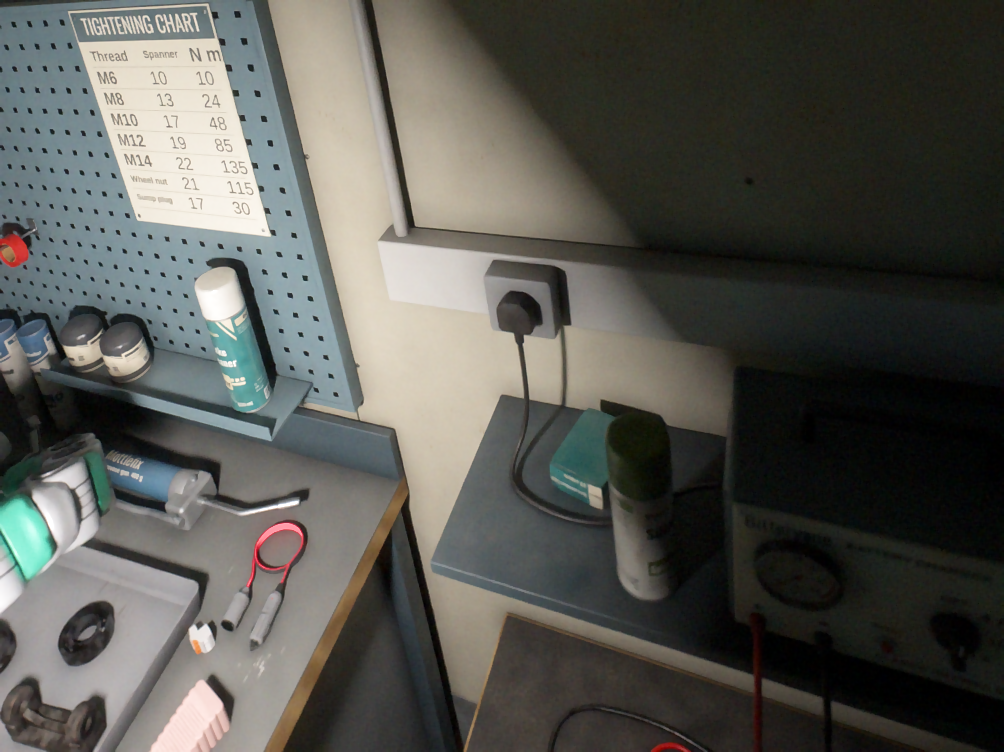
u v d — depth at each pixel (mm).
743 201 814
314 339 1150
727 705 1080
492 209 956
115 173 1196
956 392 797
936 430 648
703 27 762
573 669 1156
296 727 1011
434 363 1105
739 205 818
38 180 1293
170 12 1010
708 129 800
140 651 1012
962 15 664
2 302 1509
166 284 1253
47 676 1001
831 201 775
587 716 1095
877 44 701
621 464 710
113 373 1253
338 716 1110
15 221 1373
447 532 877
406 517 1278
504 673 1166
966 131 698
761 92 762
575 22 816
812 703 1056
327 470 1258
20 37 1166
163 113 1092
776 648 706
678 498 870
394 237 1000
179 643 1013
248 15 960
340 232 1081
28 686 942
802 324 792
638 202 867
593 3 800
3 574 744
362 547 1112
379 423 1211
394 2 900
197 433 1385
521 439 943
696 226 849
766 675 697
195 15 994
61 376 1279
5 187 1344
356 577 1083
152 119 1107
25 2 1156
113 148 1171
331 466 1264
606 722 1084
